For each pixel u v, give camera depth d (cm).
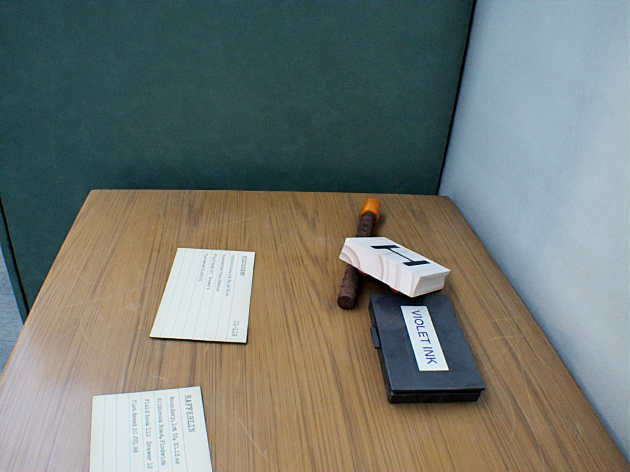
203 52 56.2
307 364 38.3
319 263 49.9
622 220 34.4
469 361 37.3
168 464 29.5
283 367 37.8
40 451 28.9
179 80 57.5
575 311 40.0
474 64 58.4
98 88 56.6
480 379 35.8
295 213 57.9
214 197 59.5
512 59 49.6
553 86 42.7
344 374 37.7
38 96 55.8
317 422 33.6
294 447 31.7
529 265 47.4
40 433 30.0
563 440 33.2
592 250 37.9
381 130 64.1
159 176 63.7
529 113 47.0
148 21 53.4
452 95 62.6
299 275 47.9
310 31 56.4
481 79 56.8
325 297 45.4
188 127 60.8
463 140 62.2
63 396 32.9
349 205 60.7
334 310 44.0
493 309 45.8
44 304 40.8
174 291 44.1
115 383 34.6
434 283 45.4
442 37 58.4
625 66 33.2
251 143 62.9
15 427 30.0
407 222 58.4
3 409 31.1
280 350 39.3
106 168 62.1
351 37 57.3
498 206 53.7
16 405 31.6
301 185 66.9
